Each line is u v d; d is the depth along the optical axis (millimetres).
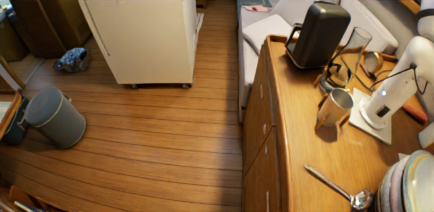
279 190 433
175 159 1233
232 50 1912
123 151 1257
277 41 750
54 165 1157
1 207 316
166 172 1178
